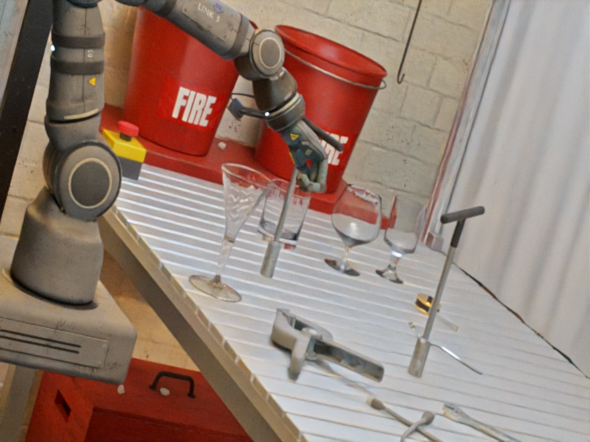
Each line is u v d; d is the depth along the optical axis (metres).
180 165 3.700
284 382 2.555
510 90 3.635
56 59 2.525
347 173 4.254
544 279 3.428
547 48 3.563
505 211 3.602
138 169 3.310
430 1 4.217
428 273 3.532
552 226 3.447
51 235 2.554
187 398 3.983
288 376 2.587
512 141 3.611
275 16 4.056
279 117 2.668
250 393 2.537
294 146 2.719
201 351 2.723
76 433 3.782
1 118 3.843
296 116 2.675
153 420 3.797
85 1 2.497
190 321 2.752
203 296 2.794
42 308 2.532
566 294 3.364
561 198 3.436
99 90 2.551
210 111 3.749
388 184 4.311
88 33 2.520
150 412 3.817
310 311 2.950
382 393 2.686
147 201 3.207
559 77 3.505
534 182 3.514
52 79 2.541
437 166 4.356
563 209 3.416
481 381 2.957
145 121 3.737
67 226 2.566
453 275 3.601
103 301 2.663
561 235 3.409
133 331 2.600
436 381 2.855
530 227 3.506
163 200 3.258
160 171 3.459
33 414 4.022
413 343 3.012
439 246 3.747
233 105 2.726
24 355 2.532
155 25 3.696
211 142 3.817
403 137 4.292
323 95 3.844
